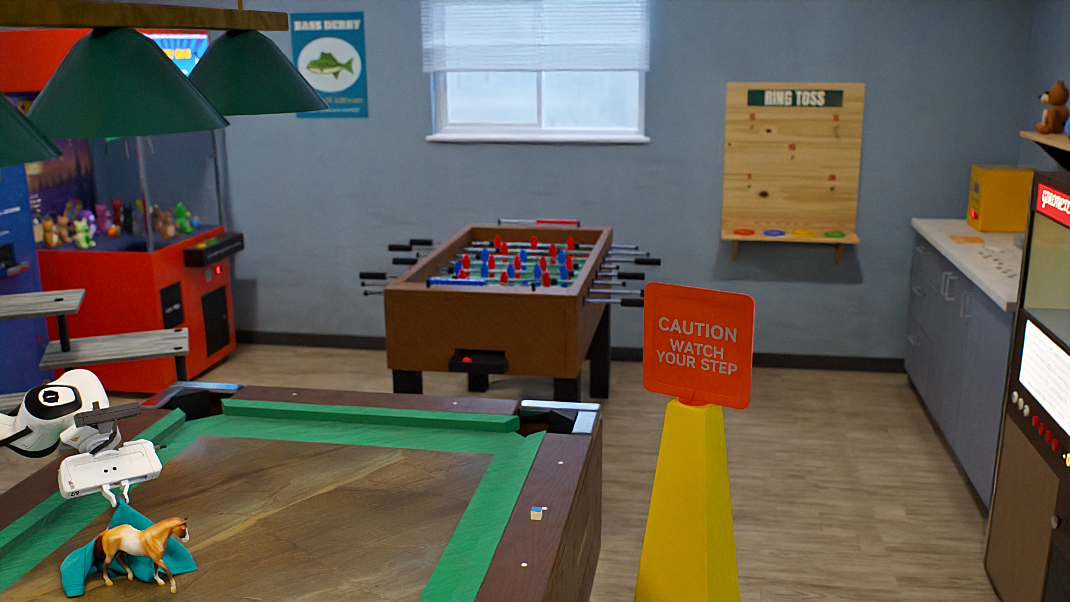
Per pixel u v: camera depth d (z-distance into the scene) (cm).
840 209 522.6
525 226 500.8
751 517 378.9
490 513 222.5
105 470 196.4
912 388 517.8
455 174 555.8
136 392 521.7
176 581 193.9
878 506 386.1
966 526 368.5
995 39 489.5
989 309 368.0
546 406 276.5
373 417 273.4
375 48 544.9
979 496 392.9
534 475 232.8
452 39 529.4
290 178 573.3
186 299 524.0
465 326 373.8
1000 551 315.8
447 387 526.7
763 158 522.7
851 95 506.7
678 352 212.6
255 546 207.8
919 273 490.7
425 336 377.7
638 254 465.0
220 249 535.3
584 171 542.9
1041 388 284.1
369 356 580.2
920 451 437.6
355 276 582.3
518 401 281.3
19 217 458.0
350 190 568.9
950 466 421.5
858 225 525.1
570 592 219.6
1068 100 432.5
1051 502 271.9
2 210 446.1
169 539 198.9
